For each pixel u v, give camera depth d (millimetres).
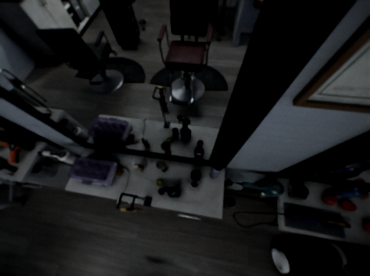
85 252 1617
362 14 242
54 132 1028
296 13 234
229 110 471
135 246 1617
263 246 1562
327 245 1458
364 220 872
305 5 224
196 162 1021
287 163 845
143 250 1599
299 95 394
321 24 241
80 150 1364
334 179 875
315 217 825
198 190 983
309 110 451
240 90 391
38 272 1566
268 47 286
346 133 520
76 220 1748
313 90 359
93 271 1547
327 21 237
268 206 1710
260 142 678
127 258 1577
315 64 326
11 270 1584
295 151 701
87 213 1773
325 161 683
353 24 255
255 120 495
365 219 873
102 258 1588
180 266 1528
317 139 582
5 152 1164
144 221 1710
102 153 1122
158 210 1749
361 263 1469
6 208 1840
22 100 636
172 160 1072
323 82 336
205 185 993
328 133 537
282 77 338
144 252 1591
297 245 1552
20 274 1566
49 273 1558
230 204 1076
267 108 435
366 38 251
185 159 1001
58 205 1825
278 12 237
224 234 1622
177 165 1057
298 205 917
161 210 1747
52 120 777
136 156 1099
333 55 301
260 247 1560
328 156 636
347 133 519
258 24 255
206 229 1648
